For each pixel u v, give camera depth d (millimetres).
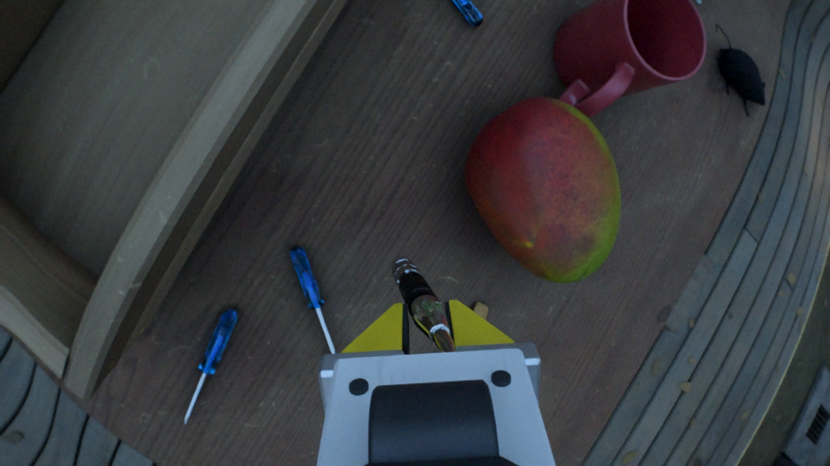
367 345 201
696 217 501
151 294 258
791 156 1601
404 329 211
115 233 326
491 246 439
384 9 400
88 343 194
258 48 206
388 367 168
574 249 348
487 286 440
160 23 324
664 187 487
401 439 124
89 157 317
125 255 197
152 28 323
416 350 426
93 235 322
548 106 357
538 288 455
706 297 1495
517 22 433
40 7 276
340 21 391
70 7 296
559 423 470
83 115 313
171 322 370
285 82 298
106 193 323
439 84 417
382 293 414
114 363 244
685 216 497
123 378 361
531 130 344
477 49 424
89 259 322
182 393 375
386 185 409
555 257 350
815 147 1662
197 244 372
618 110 467
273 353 392
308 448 405
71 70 305
